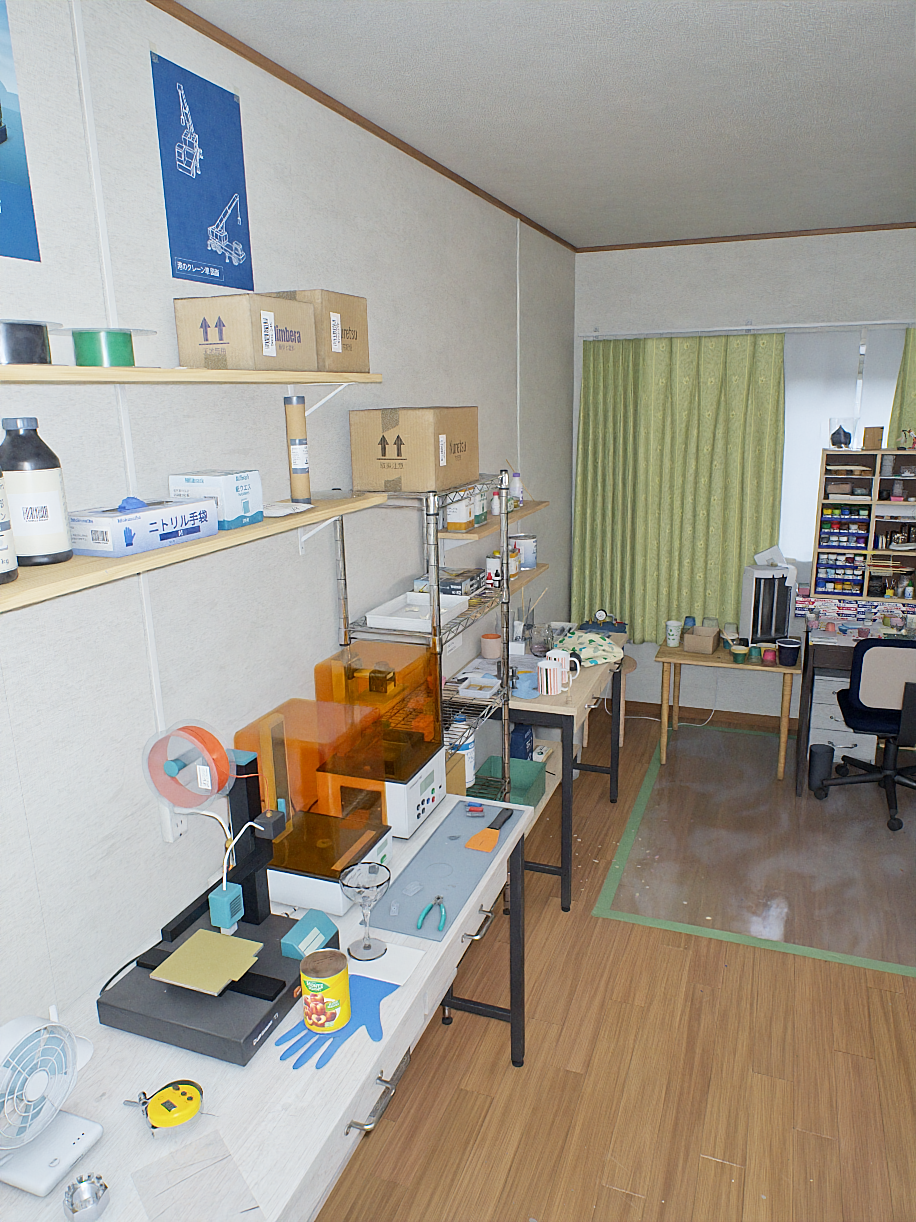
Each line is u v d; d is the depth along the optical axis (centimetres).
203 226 162.7
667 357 415.1
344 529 223.5
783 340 394.5
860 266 383.3
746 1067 224.6
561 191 301.2
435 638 212.4
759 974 259.9
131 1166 114.0
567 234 385.6
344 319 178.6
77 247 135.2
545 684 282.8
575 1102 214.6
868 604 379.4
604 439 435.4
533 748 360.6
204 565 170.6
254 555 186.4
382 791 193.1
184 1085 122.7
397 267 241.2
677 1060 227.4
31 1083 111.4
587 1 153.6
